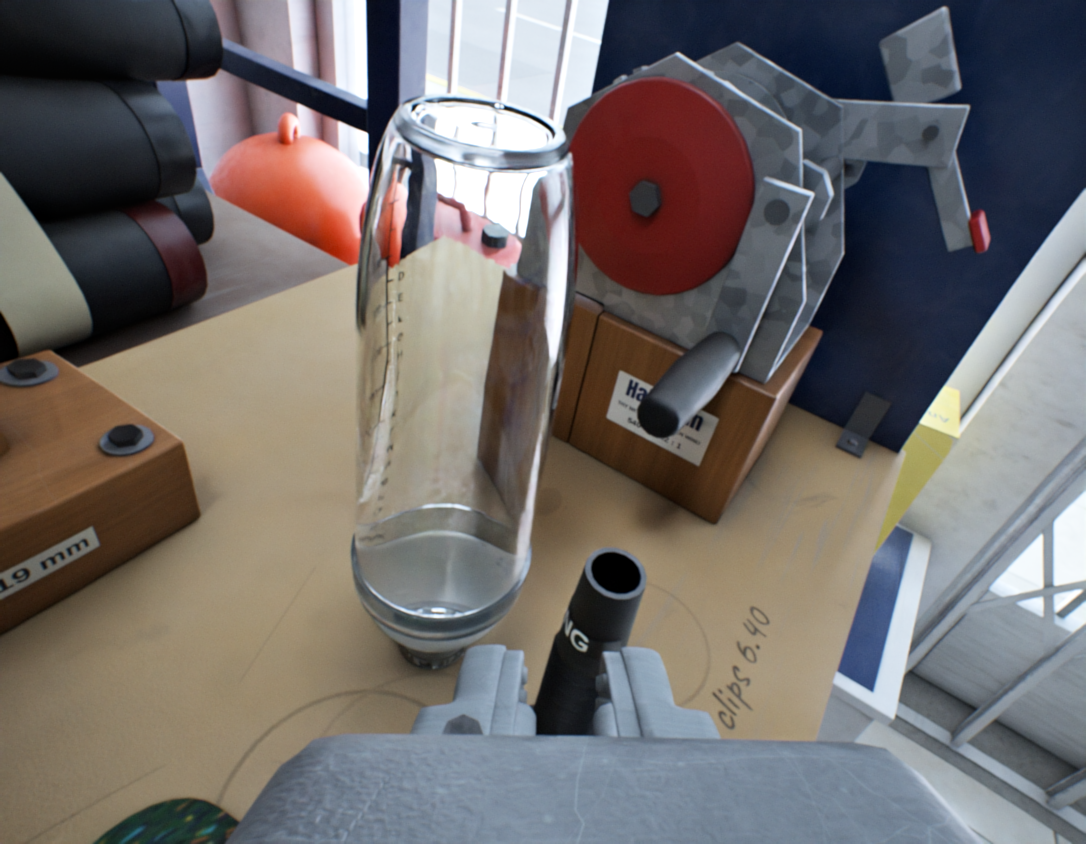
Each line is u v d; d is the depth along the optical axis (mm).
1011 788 1281
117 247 536
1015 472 979
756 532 445
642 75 338
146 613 327
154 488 338
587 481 453
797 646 381
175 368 467
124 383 446
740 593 402
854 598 416
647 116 339
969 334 476
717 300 352
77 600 326
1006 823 1234
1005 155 420
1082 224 859
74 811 266
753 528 447
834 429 556
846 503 485
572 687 219
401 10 563
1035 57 396
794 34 448
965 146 428
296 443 432
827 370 542
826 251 413
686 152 336
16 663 302
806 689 360
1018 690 1183
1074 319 857
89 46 536
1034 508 1136
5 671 299
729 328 355
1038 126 407
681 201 348
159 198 595
